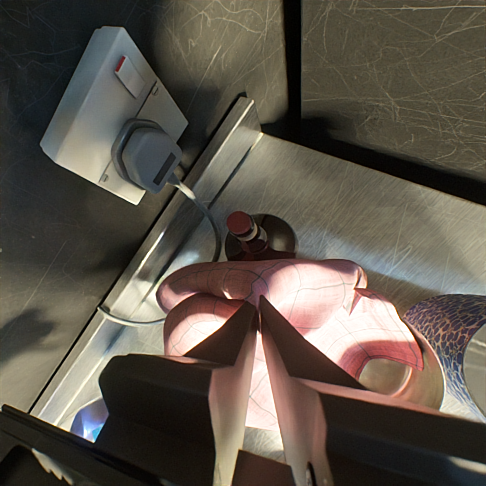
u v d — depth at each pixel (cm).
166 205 29.5
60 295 26.3
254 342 9.6
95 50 13.3
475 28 13.8
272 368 8.1
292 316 12.5
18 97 13.6
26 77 13.3
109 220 24.4
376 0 15.4
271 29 23.5
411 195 20.1
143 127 15.1
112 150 15.6
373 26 16.8
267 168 27.5
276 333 7.7
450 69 16.3
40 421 7.0
